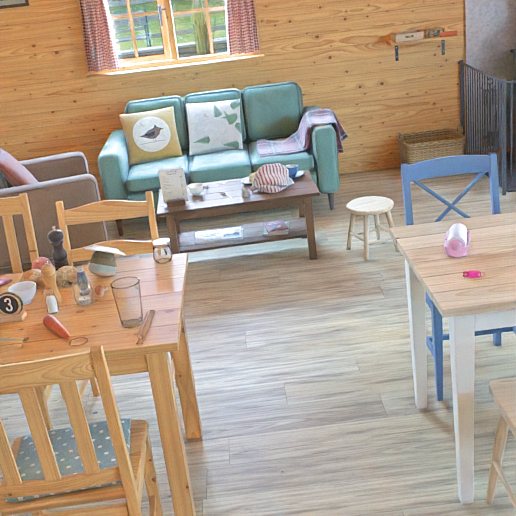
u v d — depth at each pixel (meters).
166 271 2.921
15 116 6.250
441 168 3.423
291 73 6.250
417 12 6.139
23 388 1.972
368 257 4.790
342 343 3.861
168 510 2.853
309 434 3.190
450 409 3.244
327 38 6.170
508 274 2.572
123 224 5.953
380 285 4.436
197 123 5.854
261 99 5.958
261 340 3.983
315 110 5.751
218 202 4.730
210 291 4.618
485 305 2.394
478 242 2.849
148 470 2.590
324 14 6.106
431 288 2.538
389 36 6.191
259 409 3.399
